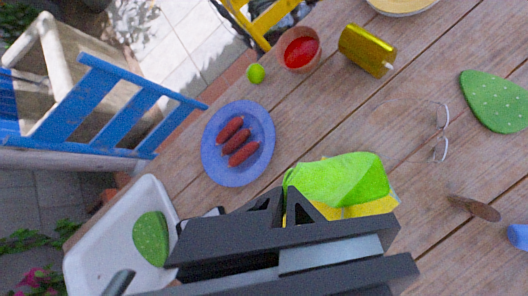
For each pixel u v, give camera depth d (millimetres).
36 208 1215
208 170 478
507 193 331
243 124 494
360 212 359
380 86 423
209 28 1697
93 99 556
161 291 54
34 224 1166
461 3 410
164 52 1795
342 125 429
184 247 58
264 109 467
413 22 430
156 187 496
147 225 487
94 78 524
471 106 361
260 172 439
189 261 55
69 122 558
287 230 66
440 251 340
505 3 387
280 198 103
